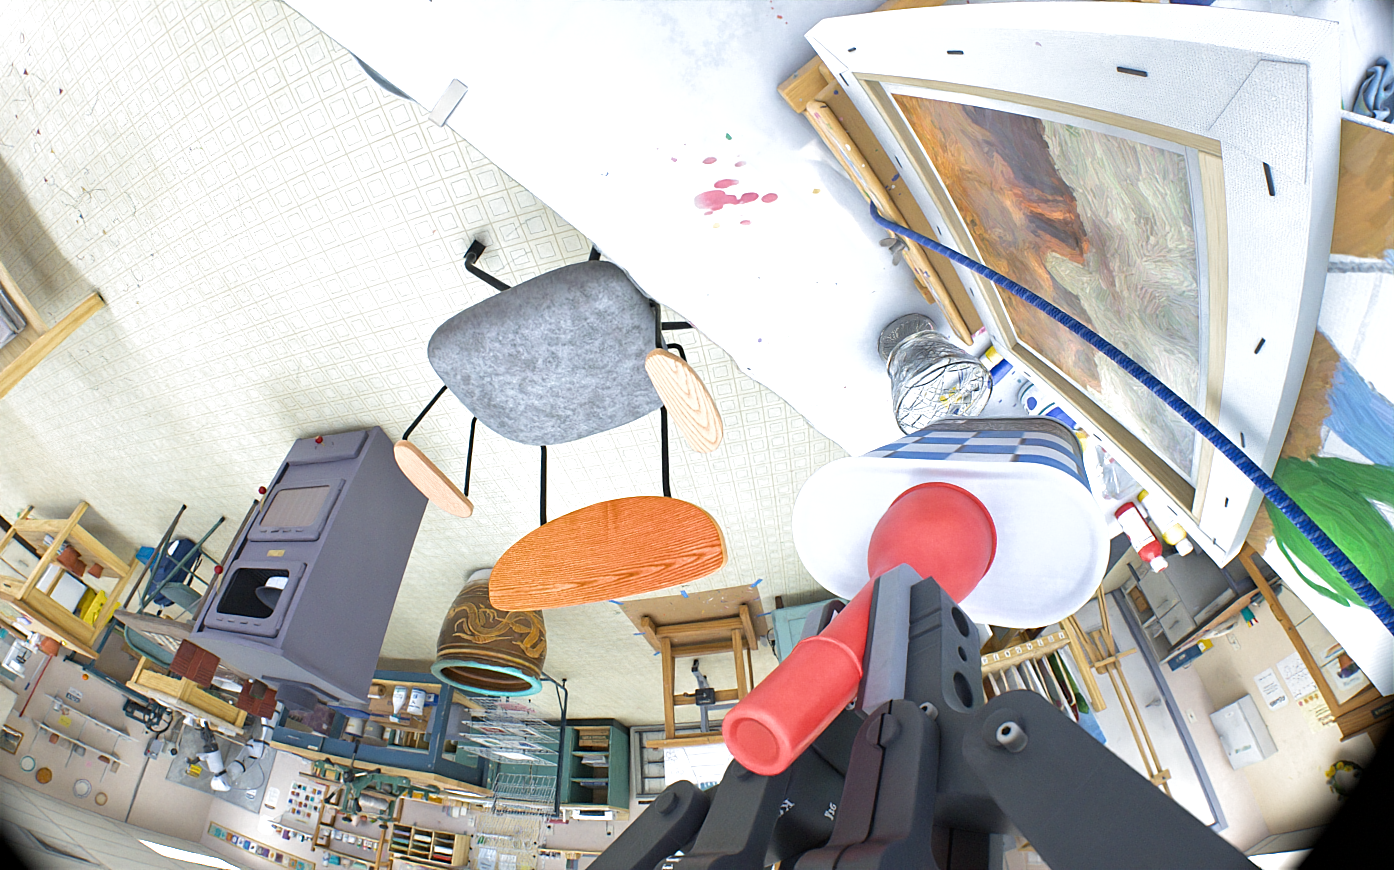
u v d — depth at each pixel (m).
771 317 0.531
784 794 0.064
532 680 1.905
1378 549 0.085
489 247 1.259
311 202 1.151
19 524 2.185
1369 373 0.075
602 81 0.385
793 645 2.212
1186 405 0.158
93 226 1.113
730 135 0.415
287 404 1.598
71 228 1.105
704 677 3.300
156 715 3.453
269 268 1.262
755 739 0.061
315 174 1.106
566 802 3.560
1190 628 2.084
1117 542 2.524
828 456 1.783
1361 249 0.064
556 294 0.820
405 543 1.644
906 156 0.305
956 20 0.158
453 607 2.069
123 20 0.780
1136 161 0.133
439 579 2.367
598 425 1.002
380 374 1.513
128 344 1.413
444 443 1.711
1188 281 0.143
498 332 0.854
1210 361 0.140
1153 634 2.688
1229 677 2.015
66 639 1.734
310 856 3.532
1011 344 0.396
